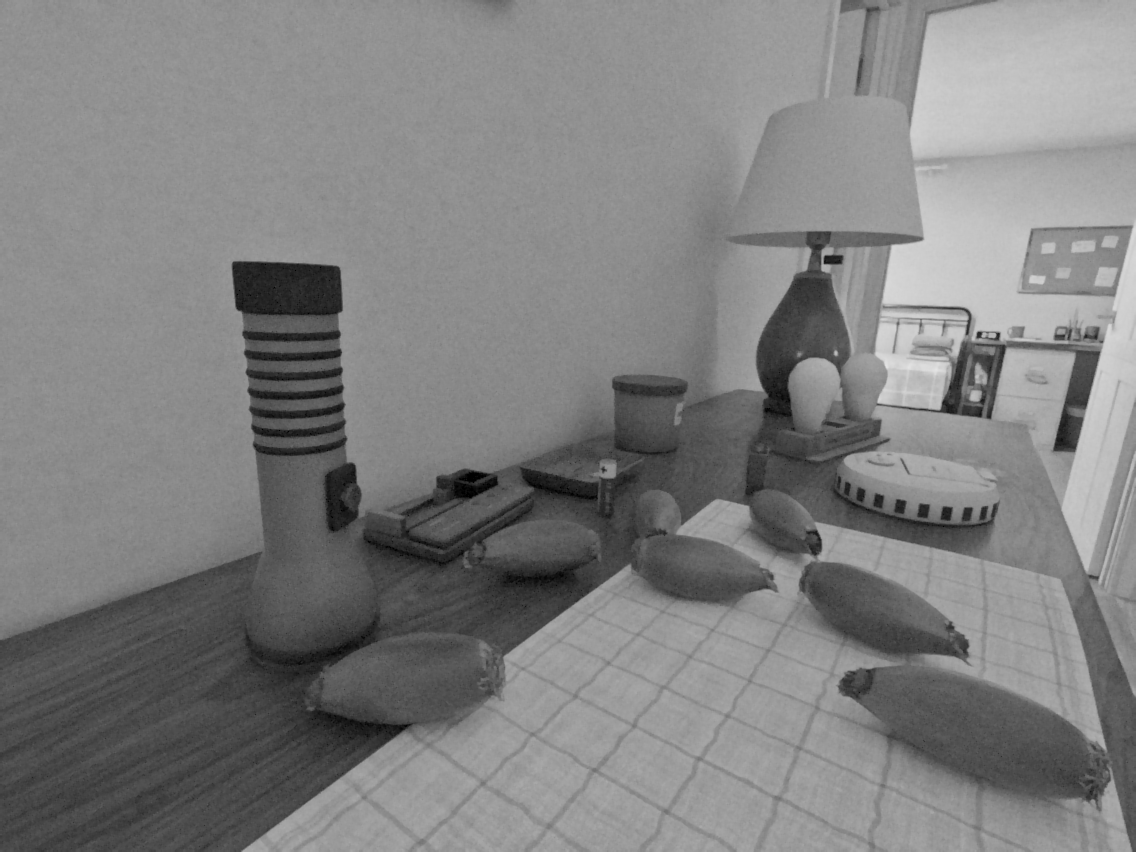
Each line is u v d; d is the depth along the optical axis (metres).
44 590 0.335
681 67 0.846
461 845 0.201
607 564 0.416
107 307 0.337
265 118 0.391
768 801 0.223
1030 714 0.221
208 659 0.297
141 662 0.293
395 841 0.202
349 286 0.463
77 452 0.337
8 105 0.291
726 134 1.016
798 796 0.226
